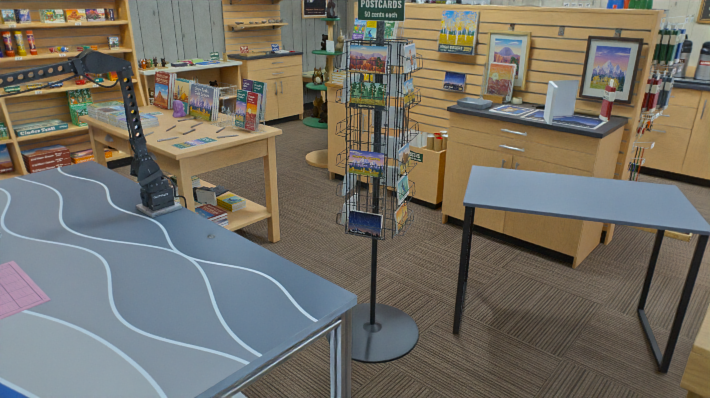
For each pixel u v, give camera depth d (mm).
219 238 1643
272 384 2223
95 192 2004
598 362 2380
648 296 2909
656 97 3247
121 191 2017
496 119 3233
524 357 2407
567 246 3163
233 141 2959
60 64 1507
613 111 3237
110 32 4838
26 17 4138
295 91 6614
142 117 3230
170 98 3700
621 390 2213
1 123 4168
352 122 4251
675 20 4862
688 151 4562
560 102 3204
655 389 2221
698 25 4752
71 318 1234
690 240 3585
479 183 2484
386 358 2370
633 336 2565
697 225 2056
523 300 2856
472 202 2256
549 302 2841
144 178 1748
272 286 1379
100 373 1058
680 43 3188
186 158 2791
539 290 2955
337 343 1371
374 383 2236
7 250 1551
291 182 4586
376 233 2197
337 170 4539
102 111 3315
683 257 3350
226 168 4928
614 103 3232
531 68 3516
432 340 2518
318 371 2302
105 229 1695
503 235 3532
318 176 4744
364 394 2174
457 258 3302
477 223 3567
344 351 1382
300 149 5552
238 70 5897
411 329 2573
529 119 3128
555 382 2254
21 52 4179
